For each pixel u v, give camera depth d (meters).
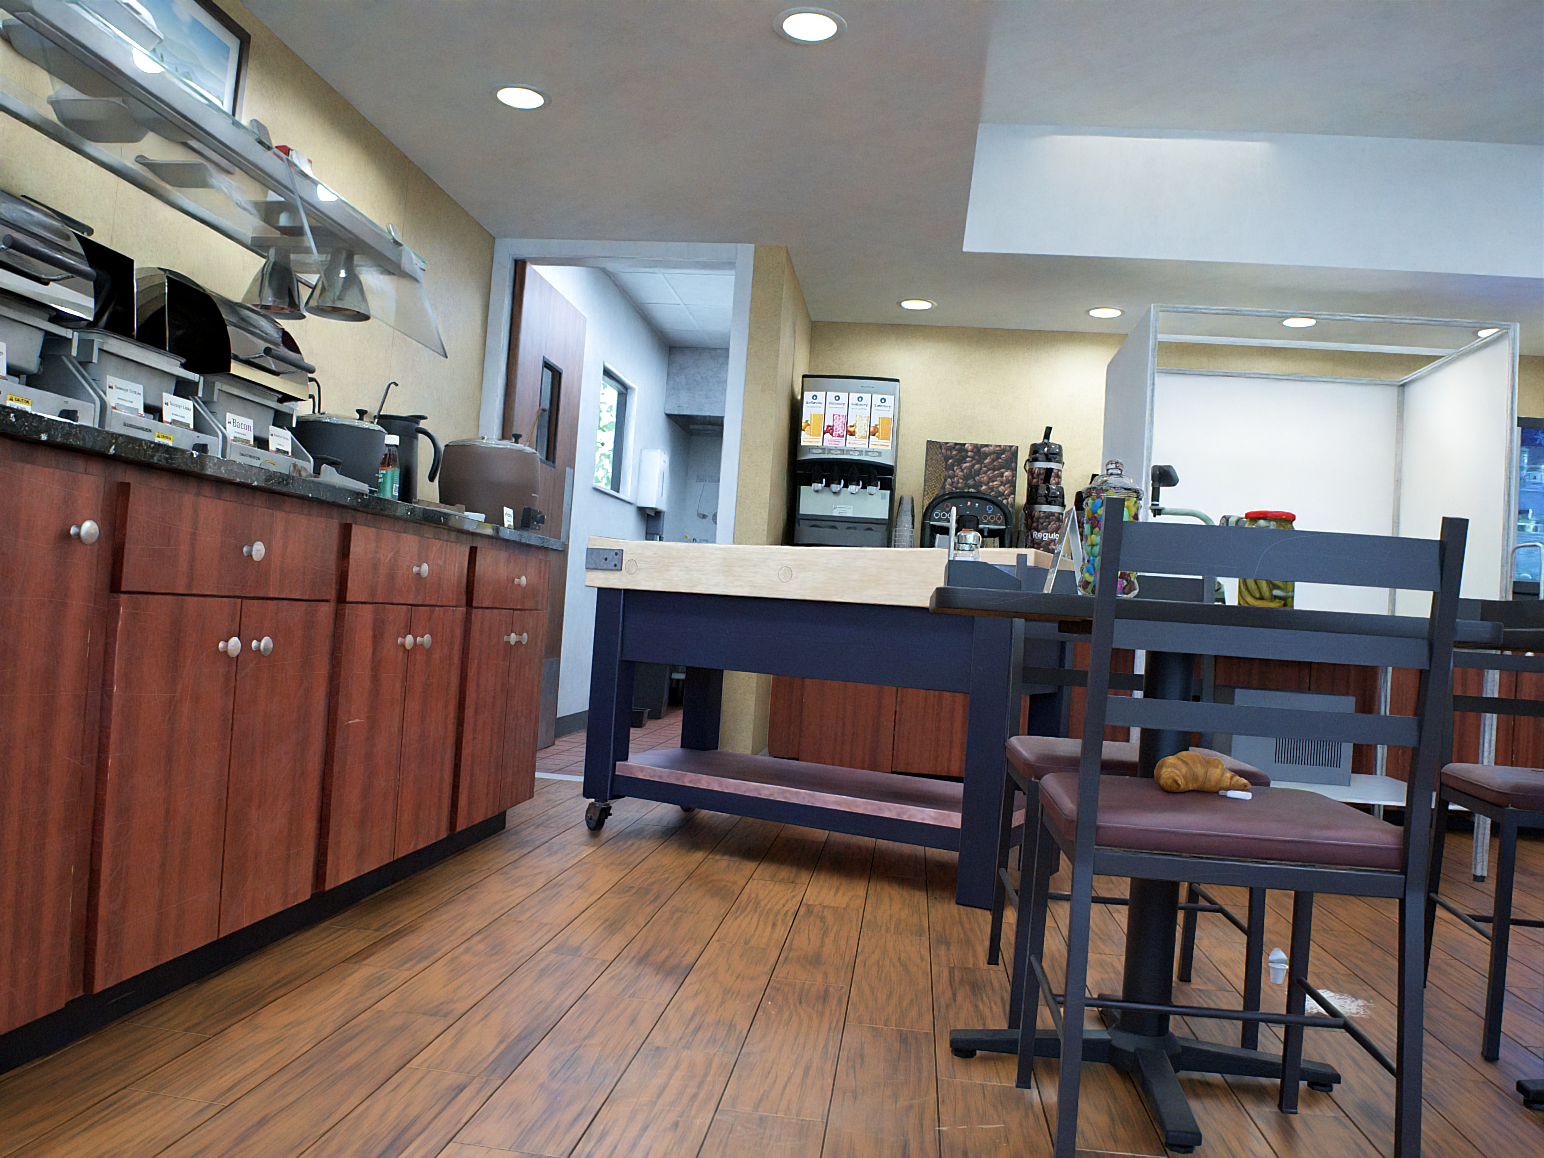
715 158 3.642
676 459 8.306
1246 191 4.251
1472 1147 1.578
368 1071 1.620
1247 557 1.299
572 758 5.117
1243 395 4.590
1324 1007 1.555
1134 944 1.810
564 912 2.559
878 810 3.032
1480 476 3.811
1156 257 4.283
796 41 2.840
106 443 1.464
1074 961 1.346
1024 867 1.961
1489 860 3.962
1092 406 5.388
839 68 2.978
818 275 4.826
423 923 2.386
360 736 2.291
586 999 2.000
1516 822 1.963
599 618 3.488
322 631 2.115
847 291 5.032
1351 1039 2.023
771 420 4.442
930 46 2.825
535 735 3.391
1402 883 1.318
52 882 1.449
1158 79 3.917
